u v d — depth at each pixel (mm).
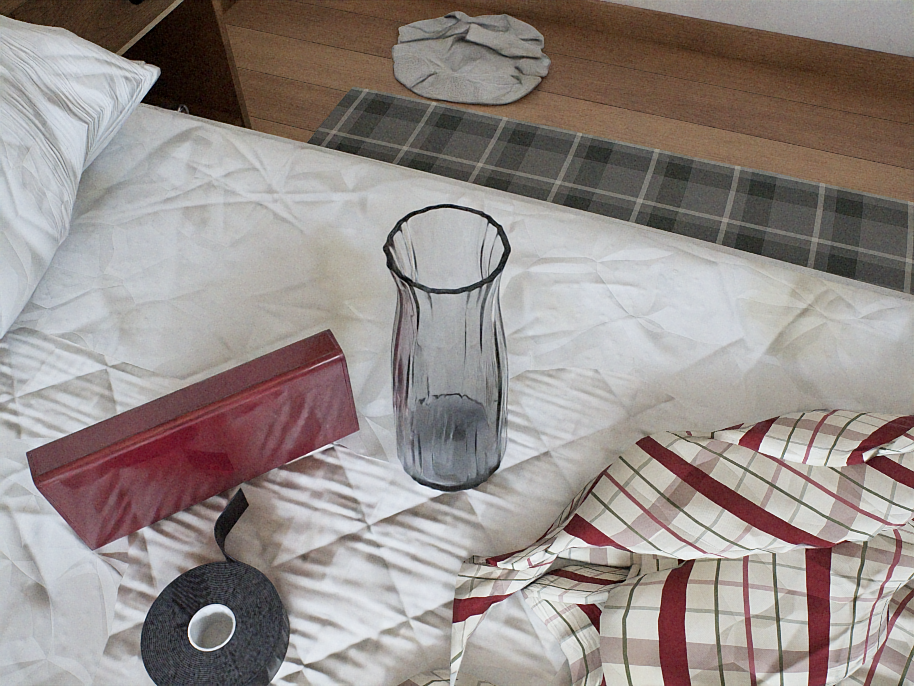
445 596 518
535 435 592
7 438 596
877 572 497
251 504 560
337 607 515
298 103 1734
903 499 523
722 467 543
